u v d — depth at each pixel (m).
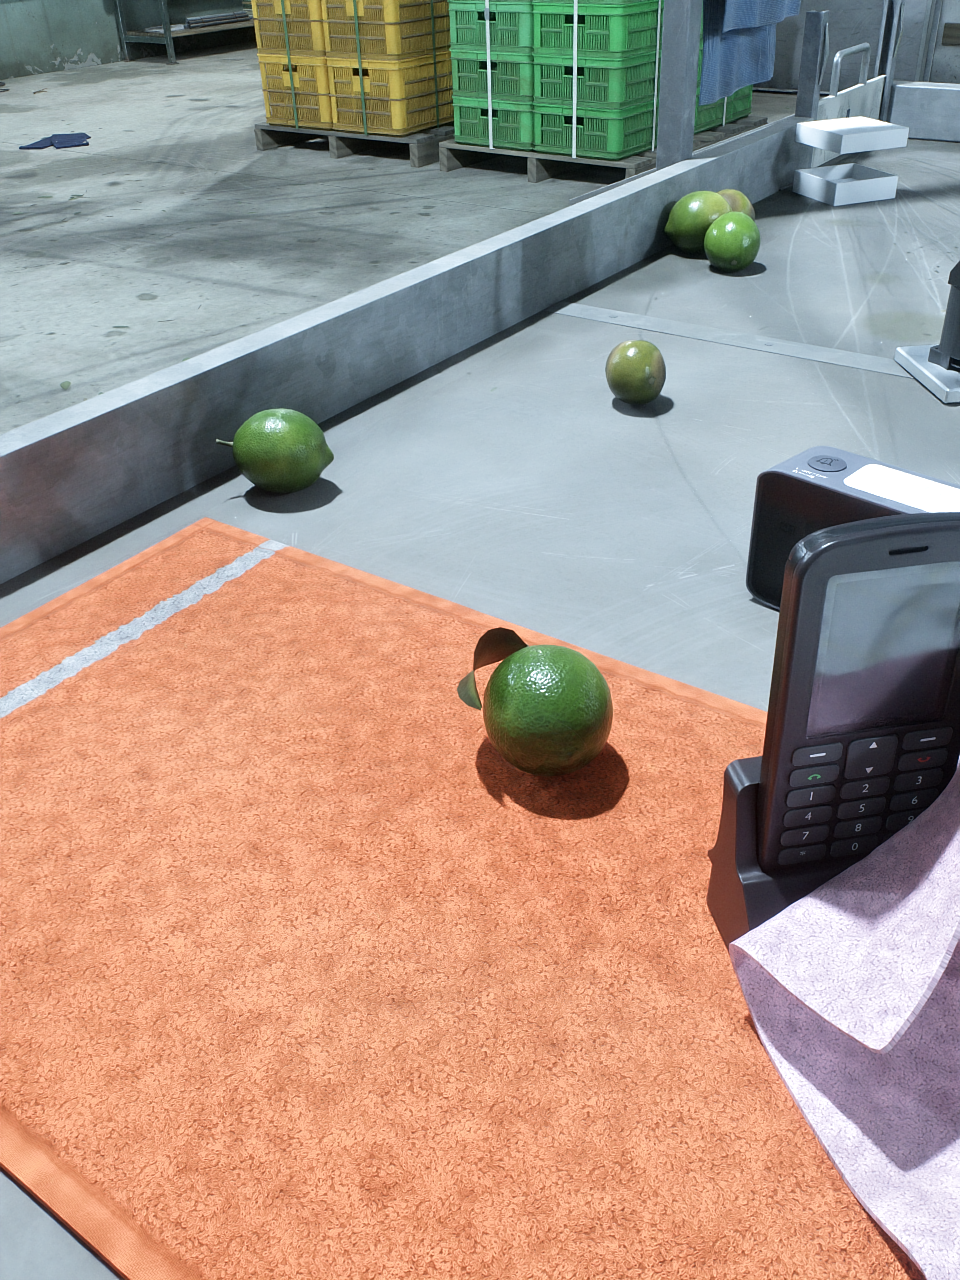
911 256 1.111
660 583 0.604
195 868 0.430
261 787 0.468
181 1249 0.308
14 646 0.562
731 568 0.615
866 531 0.312
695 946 0.391
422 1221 0.313
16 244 4.100
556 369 0.879
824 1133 0.329
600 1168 0.324
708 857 0.426
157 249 3.980
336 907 0.411
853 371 0.856
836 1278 0.297
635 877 0.419
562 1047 0.358
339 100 5.182
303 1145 0.333
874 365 0.863
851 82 6.232
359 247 3.921
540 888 0.416
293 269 3.713
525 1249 0.305
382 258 3.793
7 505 0.612
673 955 0.388
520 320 0.977
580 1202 0.316
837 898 0.352
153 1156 0.331
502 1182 0.322
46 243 4.099
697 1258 0.302
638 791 0.459
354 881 0.422
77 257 3.922
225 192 4.729
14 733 0.503
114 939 0.402
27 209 4.573
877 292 1.018
